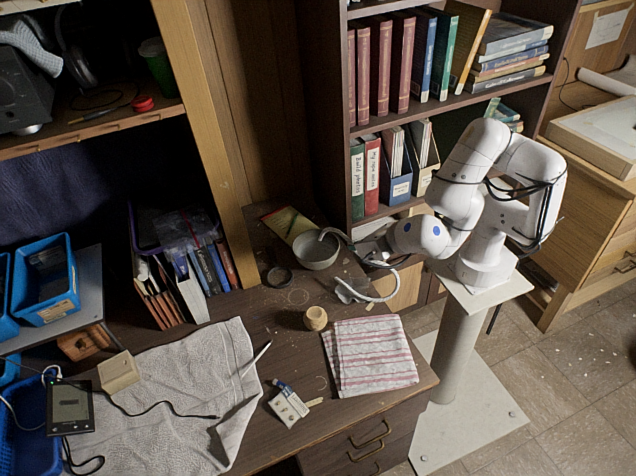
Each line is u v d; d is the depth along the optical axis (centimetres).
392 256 154.7
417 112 115.9
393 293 108.8
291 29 116.6
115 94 85.1
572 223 146.3
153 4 66.0
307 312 105.7
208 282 114.7
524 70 125.1
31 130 73.8
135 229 101.9
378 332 103.8
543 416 154.9
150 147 106.9
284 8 112.1
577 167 135.5
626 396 157.8
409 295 174.8
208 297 118.4
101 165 106.7
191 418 91.9
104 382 94.8
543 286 186.2
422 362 98.2
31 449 89.1
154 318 114.6
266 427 89.6
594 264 146.0
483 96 121.1
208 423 90.8
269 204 149.4
